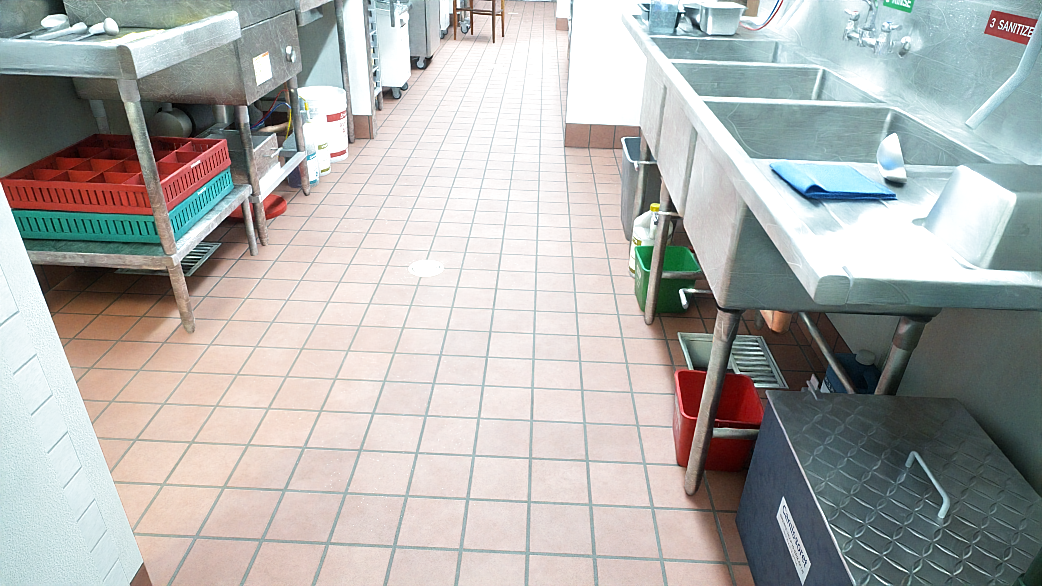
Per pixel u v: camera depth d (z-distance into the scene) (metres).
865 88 1.769
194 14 2.360
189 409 1.913
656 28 2.594
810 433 1.313
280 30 2.802
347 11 3.823
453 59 6.509
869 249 0.888
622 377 2.108
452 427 1.881
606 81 3.967
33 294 0.978
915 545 1.083
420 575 1.460
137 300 2.424
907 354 1.442
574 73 3.951
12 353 0.943
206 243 2.845
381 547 1.521
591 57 3.903
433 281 2.615
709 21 2.474
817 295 0.793
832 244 0.904
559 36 7.923
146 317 2.327
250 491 1.654
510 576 1.465
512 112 4.855
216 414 1.898
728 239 1.334
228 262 2.701
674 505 1.656
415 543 1.533
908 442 1.299
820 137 1.635
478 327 2.336
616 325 2.375
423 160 3.869
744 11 3.722
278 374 2.068
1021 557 1.069
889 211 1.015
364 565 1.478
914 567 1.046
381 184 3.513
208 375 2.053
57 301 2.401
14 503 0.958
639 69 3.927
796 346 2.292
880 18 1.807
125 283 2.528
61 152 2.314
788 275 1.344
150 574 1.442
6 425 0.937
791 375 2.145
